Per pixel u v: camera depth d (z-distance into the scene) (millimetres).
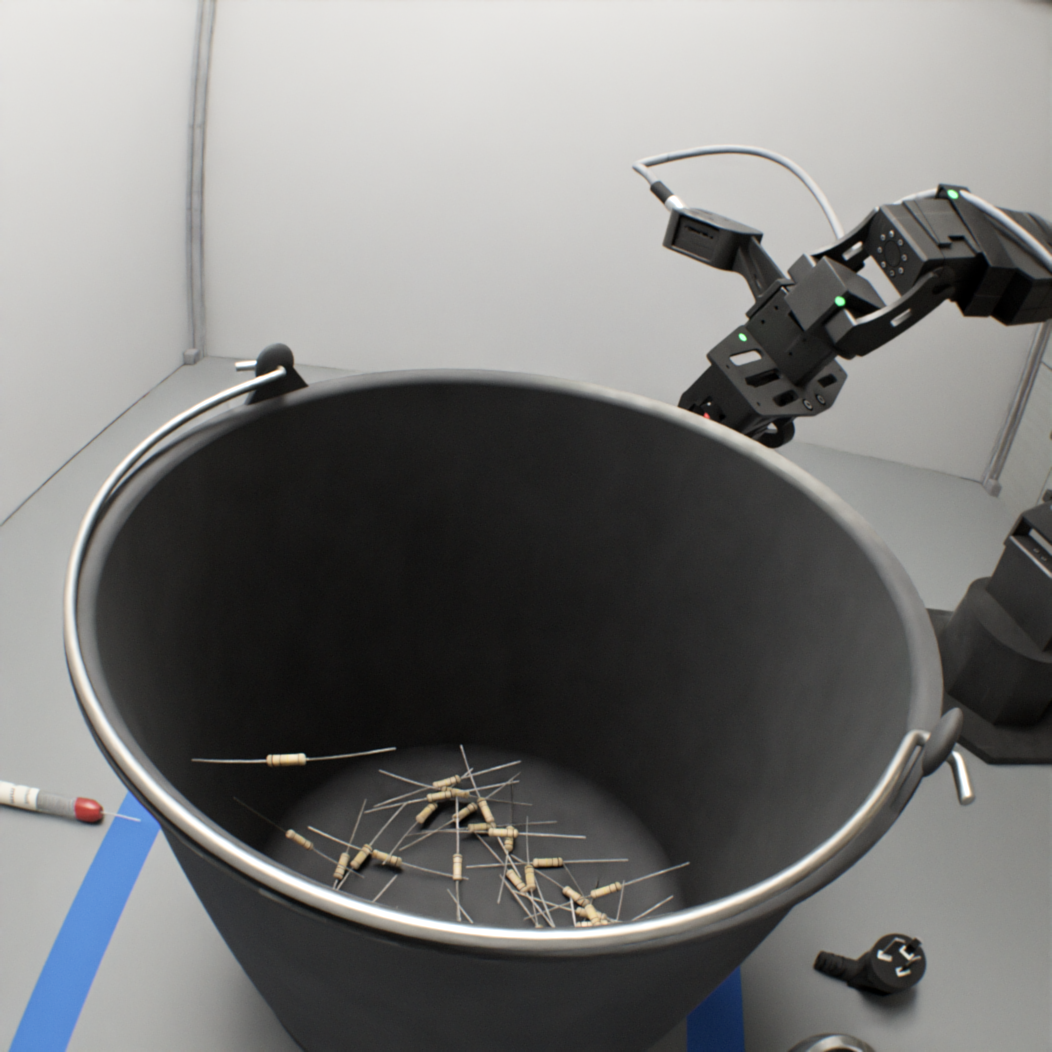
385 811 460
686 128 817
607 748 464
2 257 561
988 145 760
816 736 307
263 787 398
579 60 782
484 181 878
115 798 434
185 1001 333
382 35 778
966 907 434
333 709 435
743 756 371
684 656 405
